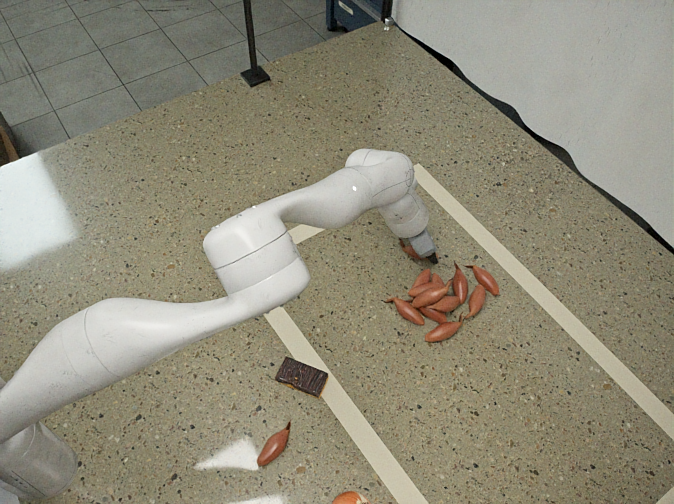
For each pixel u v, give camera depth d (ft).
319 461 3.038
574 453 3.084
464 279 3.621
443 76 4.972
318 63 5.043
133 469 2.991
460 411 3.214
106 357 1.976
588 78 3.960
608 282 3.744
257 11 9.780
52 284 3.650
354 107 4.706
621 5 3.492
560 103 4.237
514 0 4.140
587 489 2.973
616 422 3.189
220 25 9.517
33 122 8.057
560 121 4.340
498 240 3.929
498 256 3.849
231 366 3.347
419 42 8.149
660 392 3.297
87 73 8.720
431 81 4.927
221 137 4.469
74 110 8.217
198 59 8.962
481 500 2.935
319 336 3.474
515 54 4.421
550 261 3.834
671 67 3.347
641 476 3.015
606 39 3.695
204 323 1.977
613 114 3.832
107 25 9.477
